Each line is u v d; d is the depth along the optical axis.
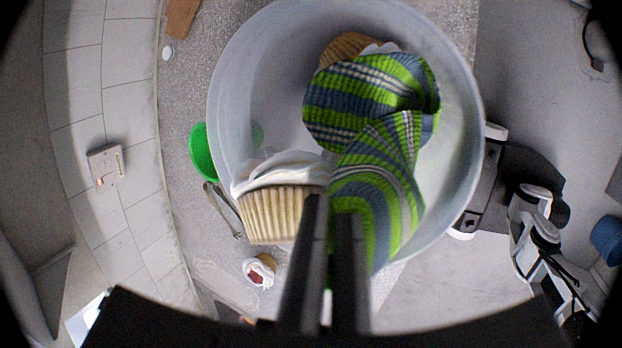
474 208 0.915
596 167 0.584
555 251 0.358
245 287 0.590
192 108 0.431
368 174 0.103
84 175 0.337
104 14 0.260
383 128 0.168
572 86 0.573
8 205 0.159
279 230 0.134
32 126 0.197
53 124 0.240
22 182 0.189
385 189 0.098
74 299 0.300
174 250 0.662
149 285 0.565
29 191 0.206
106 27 0.280
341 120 0.172
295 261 0.058
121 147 0.423
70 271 0.302
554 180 0.676
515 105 0.812
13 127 0.157
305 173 0.140
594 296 0.169
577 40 0.459
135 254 0.508
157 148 0.528
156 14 0.379
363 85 0.161
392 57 0.150
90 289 0.356
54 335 0.137
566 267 0.307
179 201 0.573
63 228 0.293
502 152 0.777
